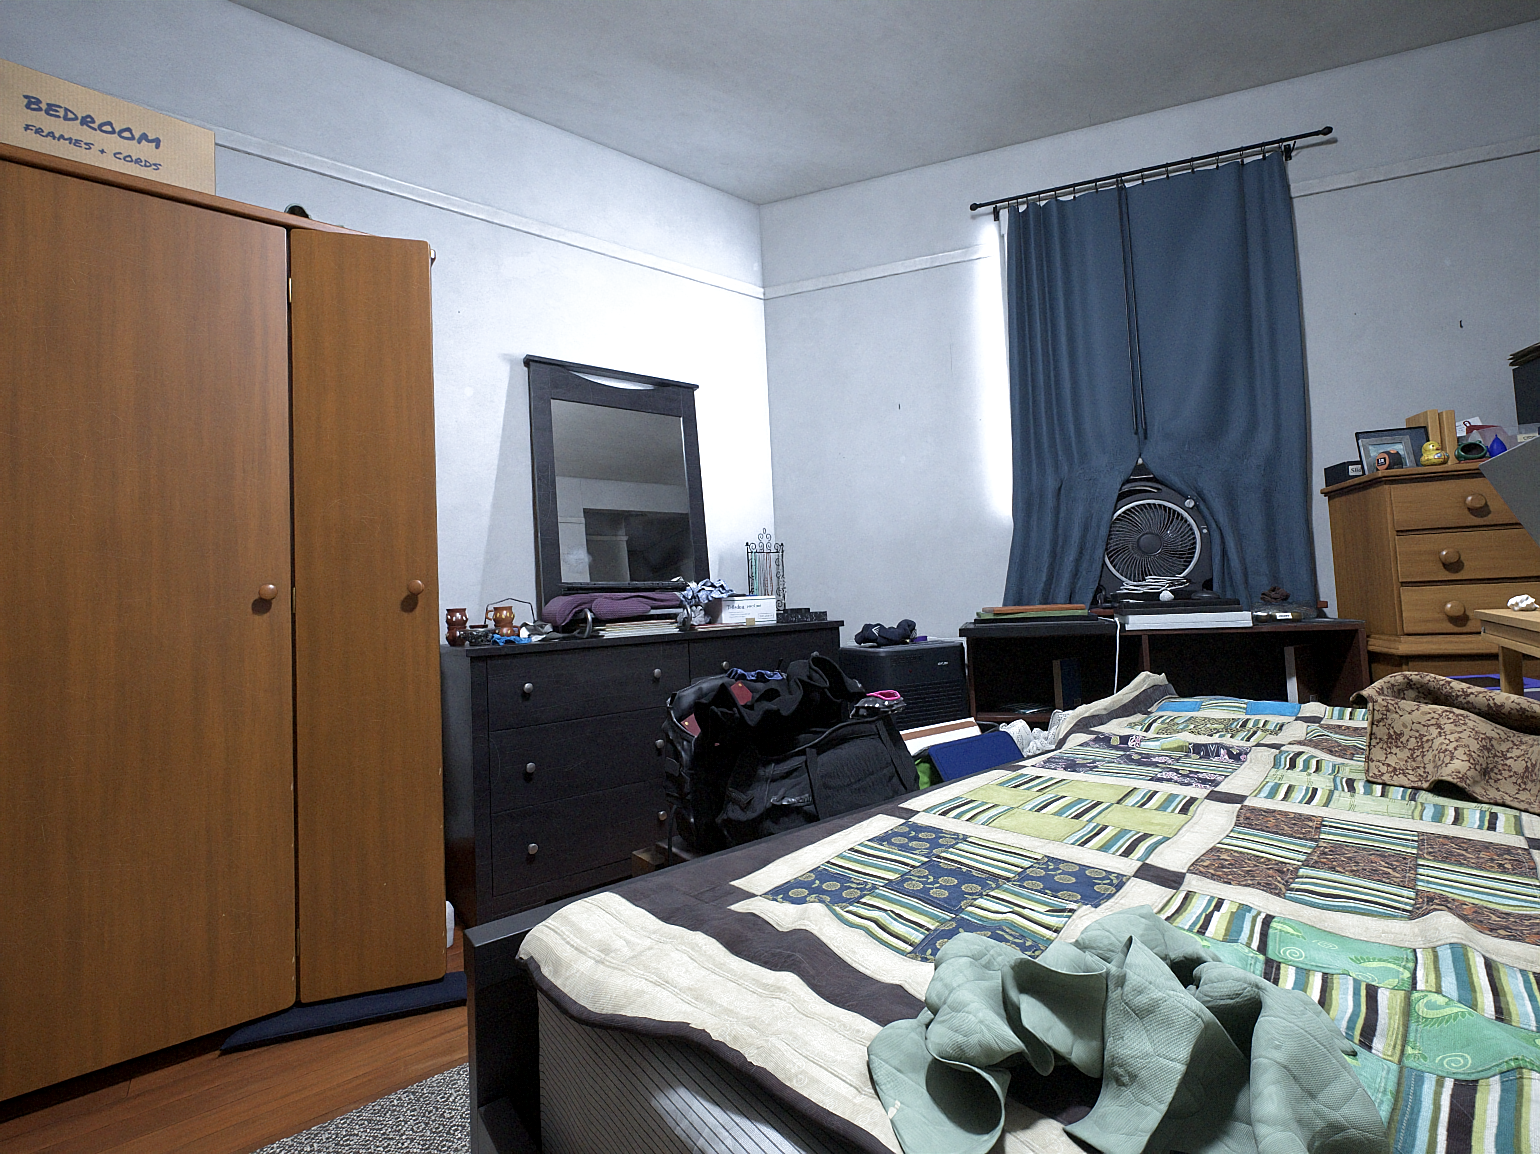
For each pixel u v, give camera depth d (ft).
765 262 11.132
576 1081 2.114
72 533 4.700
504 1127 2.363
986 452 9.951
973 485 9.994
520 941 2.573
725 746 4.254
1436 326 8.339
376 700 5.546
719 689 4.233
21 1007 4.413
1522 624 3.211
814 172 10.393
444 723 7.514
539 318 8.848
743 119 9.179
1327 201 8.732
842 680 4.323
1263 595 8.027
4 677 4.465
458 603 8.030
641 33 7.724
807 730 4.373
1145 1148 1.297
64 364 4.732
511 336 8.615
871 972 2.008
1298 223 8.823
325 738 5.431
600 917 2.419
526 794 6.870
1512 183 8.152
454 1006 5.482
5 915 4.398
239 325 5.335
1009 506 9.828
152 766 4.865
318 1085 4.624
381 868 5.485
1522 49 8.162
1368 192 8.598
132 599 4.860
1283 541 8.539
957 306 10.147
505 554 8.391
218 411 5.222
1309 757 3.963
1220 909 2.285
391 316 5.748
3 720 4.450
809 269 10.892
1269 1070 1.302
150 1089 4.663
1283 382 8.621
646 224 9.900
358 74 7.768
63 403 4.716
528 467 8.633
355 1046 5.028
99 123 5.200
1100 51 8.296
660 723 7.817
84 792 4.651
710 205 10.610
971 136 9.738
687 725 4.741
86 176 4.841
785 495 10.899
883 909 2.399
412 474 5.721
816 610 10.679
